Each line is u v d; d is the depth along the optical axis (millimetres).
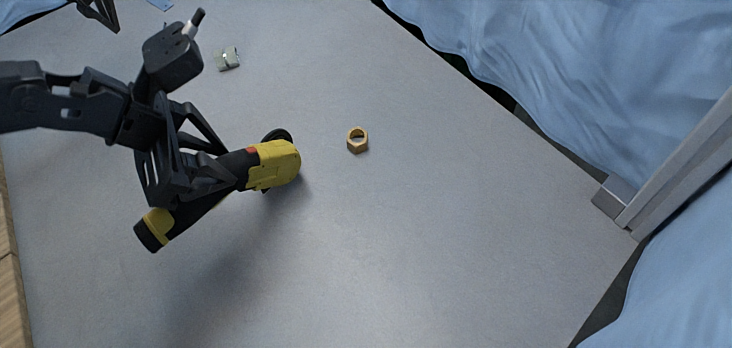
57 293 523
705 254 338
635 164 521
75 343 485
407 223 546
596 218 532
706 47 394
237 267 527
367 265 516
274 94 706
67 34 852
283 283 510
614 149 538
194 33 341
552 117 588
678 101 439
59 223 584
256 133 657
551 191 559
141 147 375
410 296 490
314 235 546
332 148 629
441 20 695
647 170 506
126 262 542
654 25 421
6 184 629
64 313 507
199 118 443
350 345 463
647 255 471
